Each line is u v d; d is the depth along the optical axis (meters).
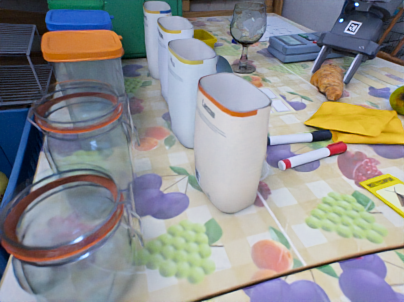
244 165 0.316
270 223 0.353
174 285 0.290
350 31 0.632
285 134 0.513
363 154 0.471
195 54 0.471
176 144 0.481
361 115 0.526
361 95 0.641
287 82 0.694
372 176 0.429
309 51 0.783
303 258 0.318
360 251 0.329
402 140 0.479
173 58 0.414
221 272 0.302
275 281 0.296
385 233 0.350
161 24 0.569
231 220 0.355
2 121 0.697
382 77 0.715
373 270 0.313
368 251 0.331
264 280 0.301
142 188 0.396
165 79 0.558
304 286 0.294
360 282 0.301
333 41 0.647
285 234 0.341
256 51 0.873
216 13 1.677
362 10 0.610
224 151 0.306
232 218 0.357
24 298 0.284
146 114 0.559
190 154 0.460
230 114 0.278
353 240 0.339
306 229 0.348
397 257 0.327
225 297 0.282
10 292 0.289
